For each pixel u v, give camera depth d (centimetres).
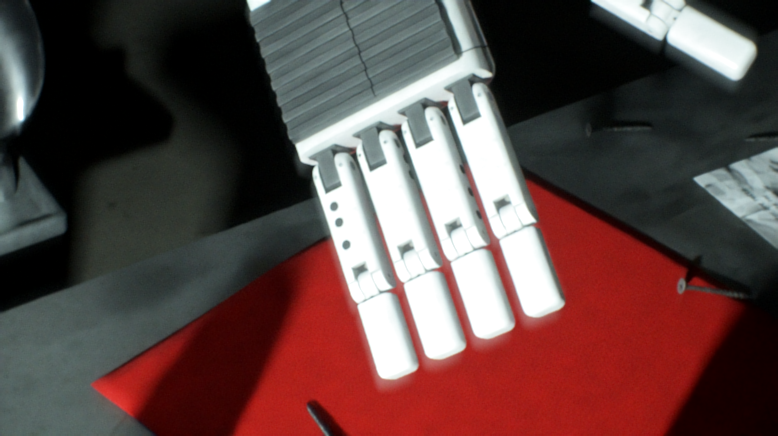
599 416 63.8
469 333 67.9
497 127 49.0
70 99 242.2
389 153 50.7
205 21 265.1
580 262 72.4
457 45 49.4
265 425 62.4
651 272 72.0
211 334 66.9
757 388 65.6
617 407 64.3
